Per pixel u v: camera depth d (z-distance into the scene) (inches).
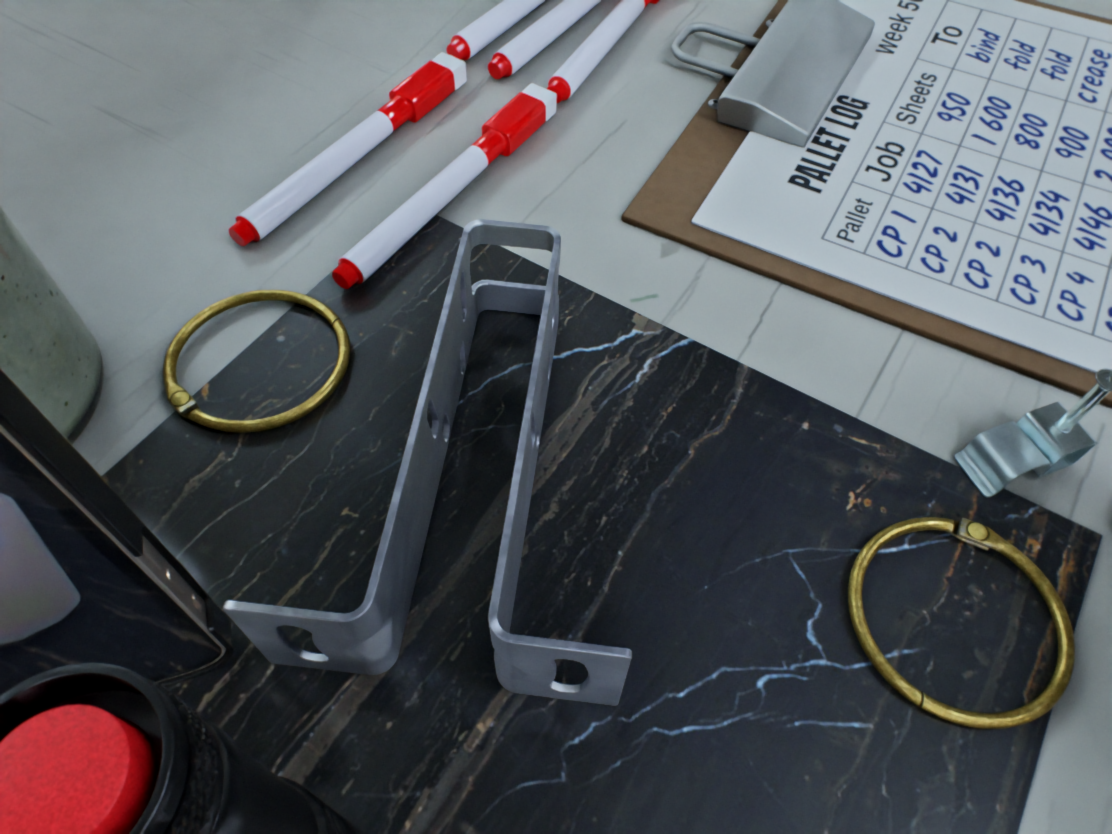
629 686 8.40
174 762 3.20
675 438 10.10
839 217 12.17
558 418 10.22
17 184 12.35
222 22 14.83
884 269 11.59
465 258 9.73
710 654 8.61
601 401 10.38
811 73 13.49
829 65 13.69
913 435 10.25
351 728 8.12
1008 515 9.62
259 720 8.14
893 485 9.80
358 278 11.18
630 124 13.55
